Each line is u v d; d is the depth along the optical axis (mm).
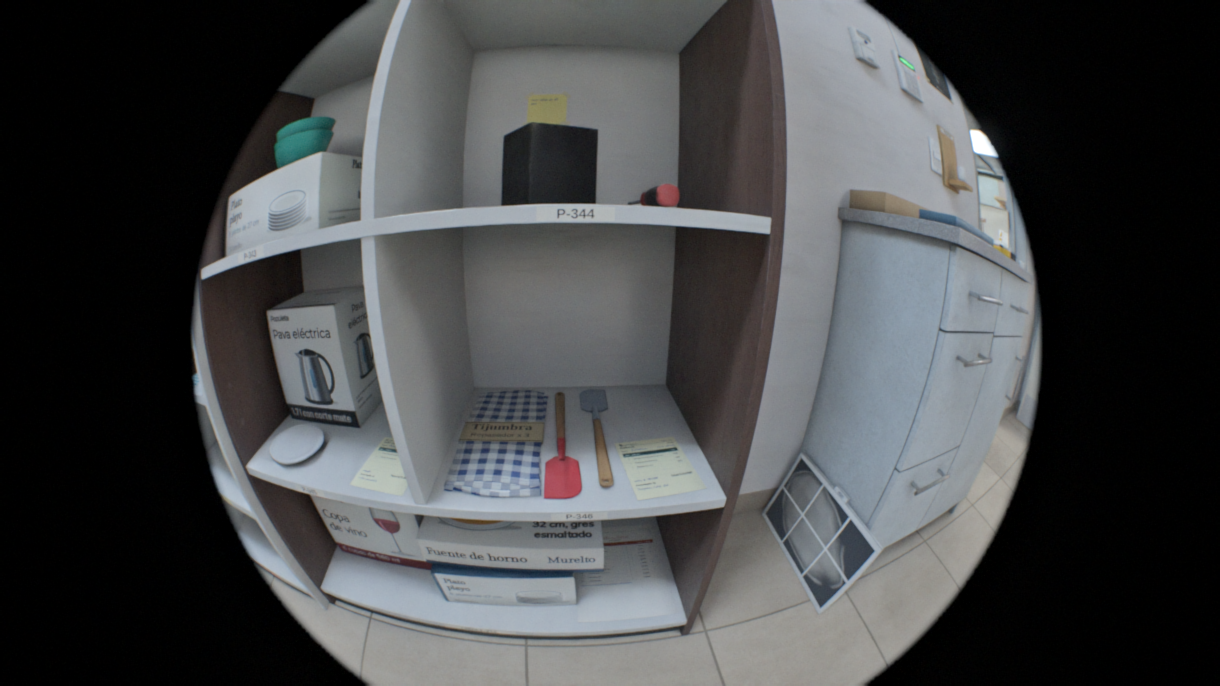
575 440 653
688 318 703
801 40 629
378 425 637
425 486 472
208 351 322
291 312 525
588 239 750
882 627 534
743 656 585
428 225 346
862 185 780
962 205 829
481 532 644
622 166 708
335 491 441
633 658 609
